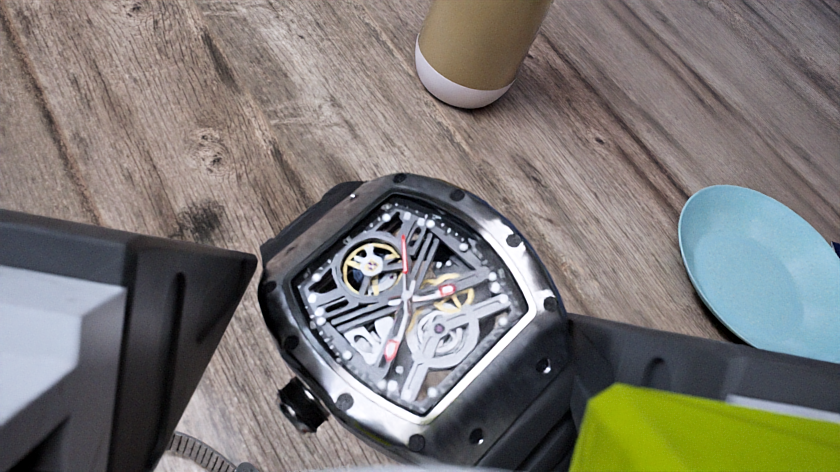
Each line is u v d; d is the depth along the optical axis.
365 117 0.344
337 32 0.377
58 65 0.303
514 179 0.352
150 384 0.065
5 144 0.271
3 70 0.292
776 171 0.432
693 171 0.404
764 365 0.059
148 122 0.300
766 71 0.506
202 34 0.343
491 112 0.378
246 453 0.231
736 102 0.466
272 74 0.342
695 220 0.361
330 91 0.347
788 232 0.376
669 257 0.354
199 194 0.286
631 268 0.340
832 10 0.613
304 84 0.345
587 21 0.468
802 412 0.058
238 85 0.330
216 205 0.285
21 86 0.290
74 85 0.299
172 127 0.302
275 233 0.286
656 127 0.419
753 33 0.536
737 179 0.414
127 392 0.058
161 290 0.062
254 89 0.332
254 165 0.304
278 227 0.289
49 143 0.278
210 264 0.080
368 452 0.244
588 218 0.352
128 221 0.268
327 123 0.334
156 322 0.063
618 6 0.494
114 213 0.268
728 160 0.422
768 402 0.059
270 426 0.239
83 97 0.297
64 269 0.053
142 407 0.063
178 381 0.075
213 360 0.246
